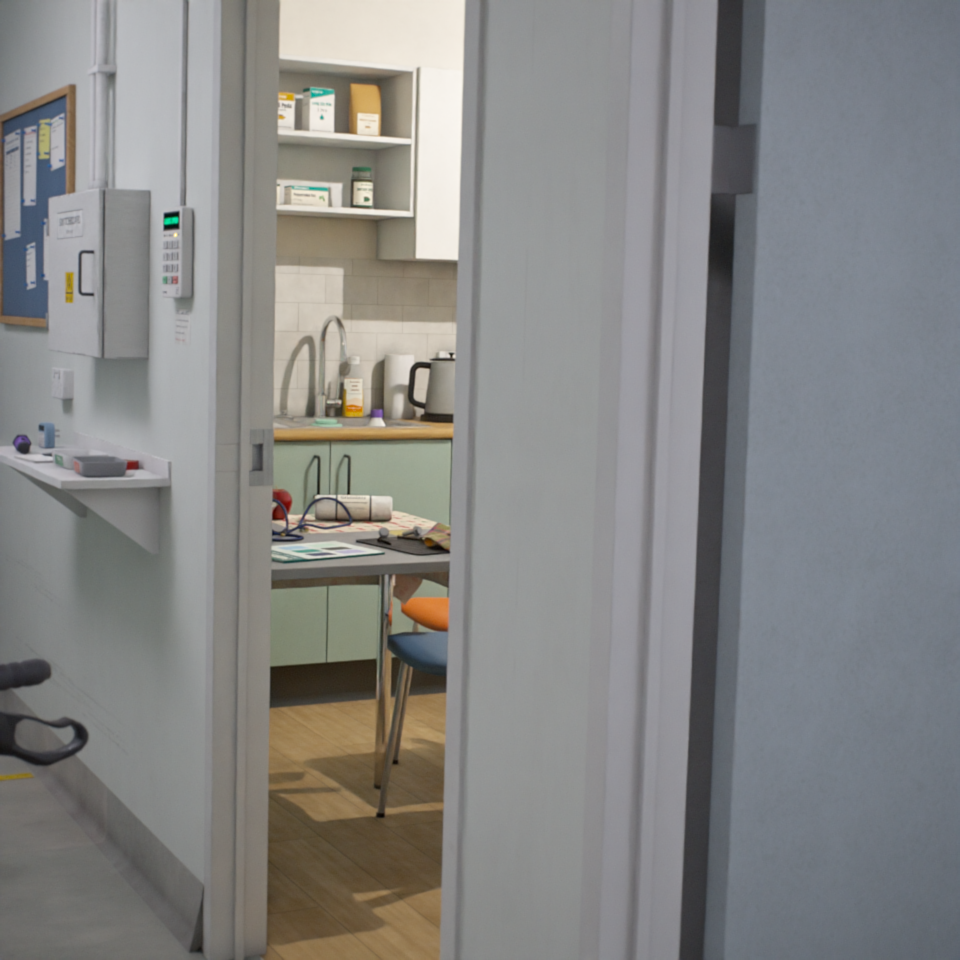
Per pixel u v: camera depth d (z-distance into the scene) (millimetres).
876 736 2147
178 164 3347
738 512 1998
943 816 2231
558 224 2033
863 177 2038
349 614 5419
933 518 2163
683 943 2265
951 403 2159
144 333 3592
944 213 2119
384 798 4262
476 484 2243
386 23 5887
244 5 3126
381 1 5870
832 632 2086
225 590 3228
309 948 3382
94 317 3567
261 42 3148
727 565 2018
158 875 3619
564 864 2055
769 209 1963
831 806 2117
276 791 4469
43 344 4489
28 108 4515
